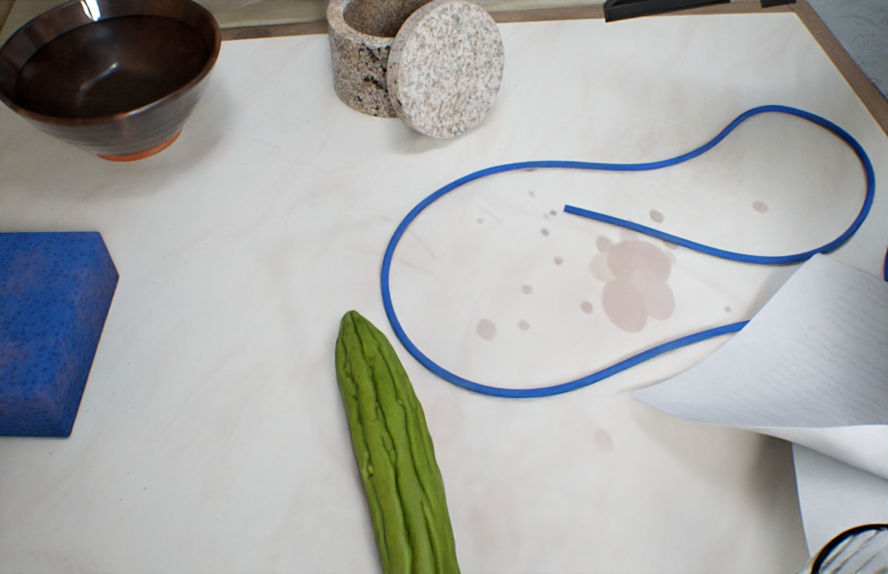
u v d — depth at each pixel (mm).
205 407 410
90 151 516
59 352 385
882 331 403
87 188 516
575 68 601
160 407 409
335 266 472
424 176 522
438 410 409
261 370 425
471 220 497
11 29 641
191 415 406
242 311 450
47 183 519
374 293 459
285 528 368
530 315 449
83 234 433
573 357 430
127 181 520
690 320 447
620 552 361
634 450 394
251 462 390
